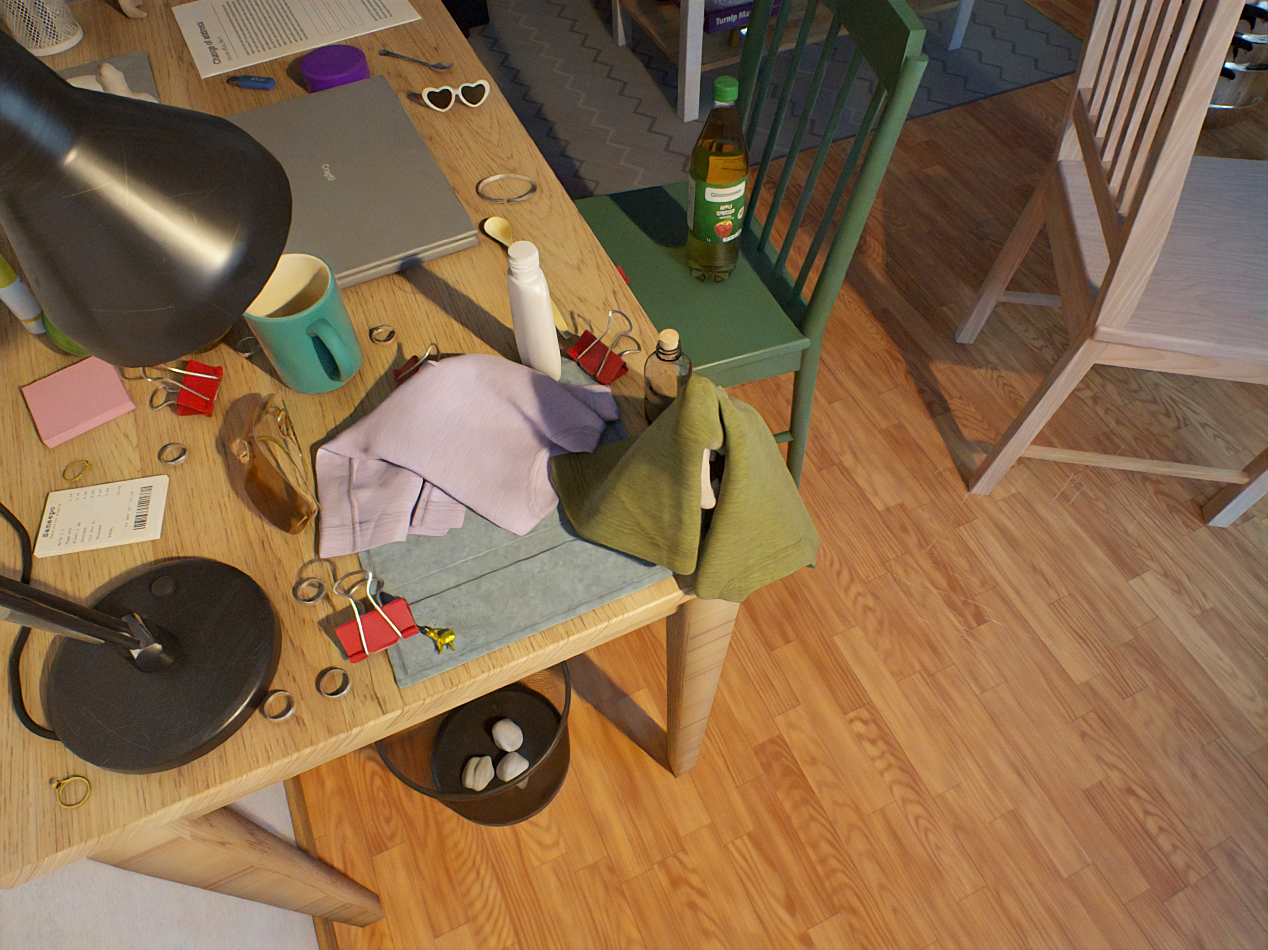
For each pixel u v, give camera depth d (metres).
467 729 1.309
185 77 1.026
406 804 1.249
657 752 1.291
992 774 1.268
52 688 0.561
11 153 0.312
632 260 1.261
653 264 1.255
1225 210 1.313
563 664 1.070
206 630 0.582
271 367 0.749
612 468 0.668
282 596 0.619
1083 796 1.248
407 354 0.757
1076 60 2.408
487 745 1.295
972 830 1.222
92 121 0.332
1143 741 1.294
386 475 0.668
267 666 0.574
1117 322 1.163
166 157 0.349
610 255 1.268
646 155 2.152
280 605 0.615
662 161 2.137
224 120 0.394
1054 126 2.228
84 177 0.330
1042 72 2.371
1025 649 1.383
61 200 0.330
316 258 0.688
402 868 1.198
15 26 1.066
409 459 0.656
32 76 0.310
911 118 2.242
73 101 0.326
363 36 1.076
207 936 0.809
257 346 0.756
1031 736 1.300
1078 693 1.339
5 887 0.518
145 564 0.635
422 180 0.865
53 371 0.749
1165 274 1.228
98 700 0.554
